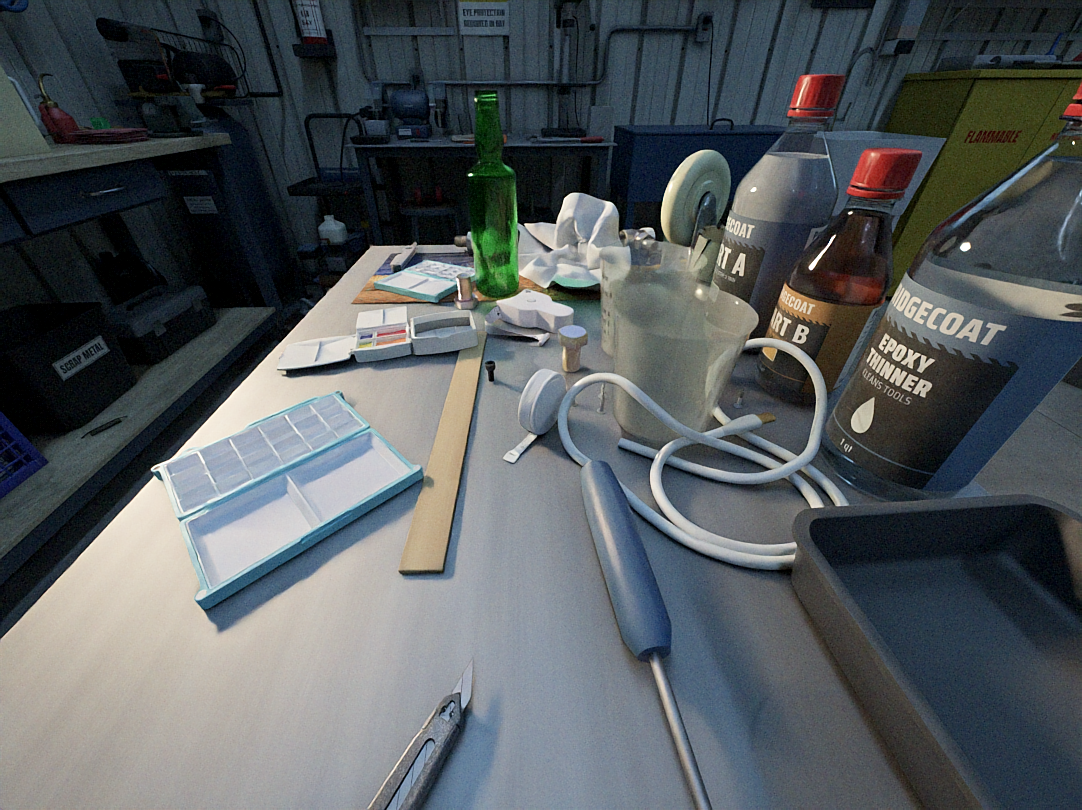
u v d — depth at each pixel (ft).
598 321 1.678
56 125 4.336
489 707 0.620
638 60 7.135
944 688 0.628
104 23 5.478
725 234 1.375
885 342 0.834
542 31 6.813
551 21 6.793
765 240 1.251
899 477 0.870
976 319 0.690
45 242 5.332
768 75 7.285
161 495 0.949
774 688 0.639
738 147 6.286
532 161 7.898
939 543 0.775
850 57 7.188
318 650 0.683
